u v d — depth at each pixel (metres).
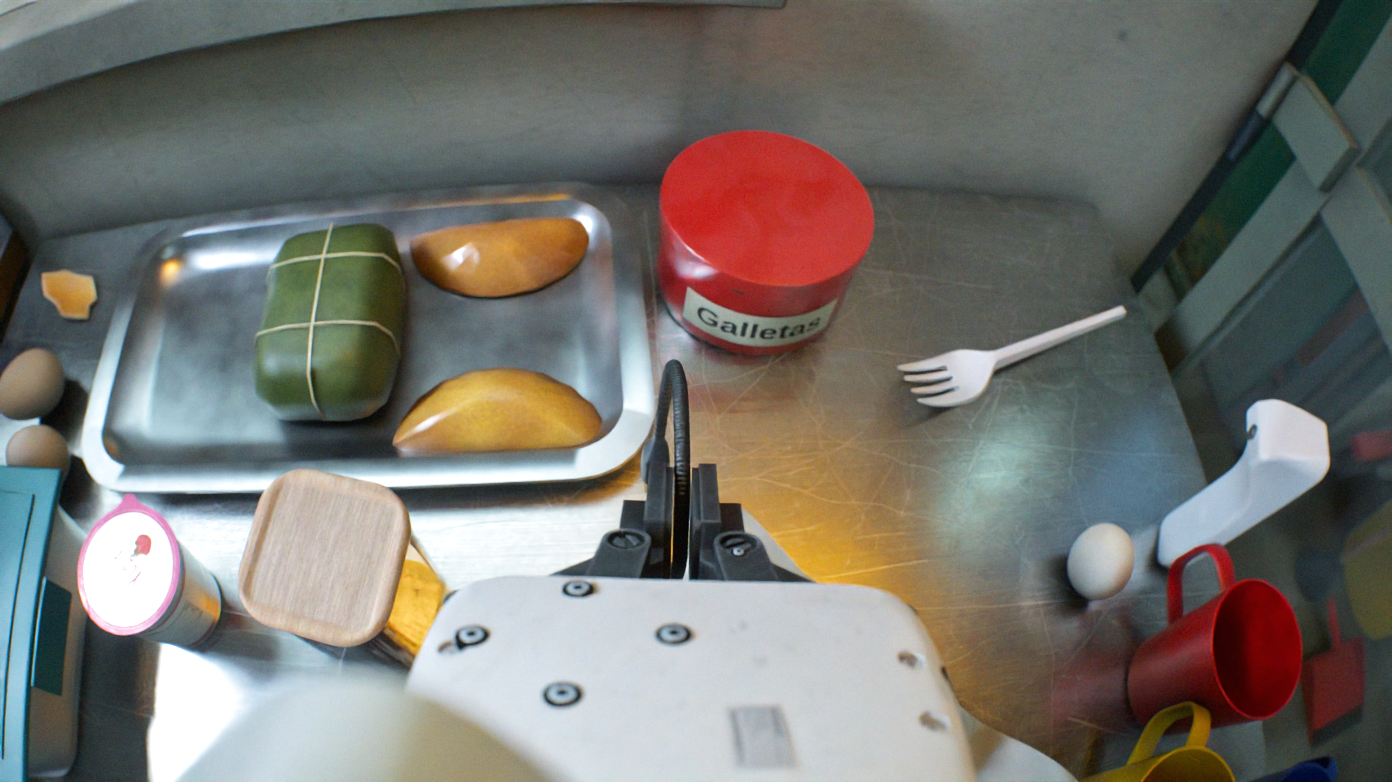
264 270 0.474
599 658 0.130
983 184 0.575
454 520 0.409
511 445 0.416
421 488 0.416
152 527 0.318
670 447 0.442
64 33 0.296
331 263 0.417
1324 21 0.394
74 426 0.407
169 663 0.346
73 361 0.430
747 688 0.123
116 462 0.378
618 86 0.472
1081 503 0.444
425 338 0.458
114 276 0.468
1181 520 0.412
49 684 0.277
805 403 0.463
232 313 0.456
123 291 0.436
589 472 0.406
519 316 0.472
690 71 0.467
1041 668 0.390
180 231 0.465
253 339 0.448
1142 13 0.418
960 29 0.442
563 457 0.409
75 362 0.430
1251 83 0.463
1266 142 1.331
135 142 0.436
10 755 0.240
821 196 0.448
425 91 0.455
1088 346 0.506
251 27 0.335
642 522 0.213
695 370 0.468
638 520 0.214
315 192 0.517
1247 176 1.418
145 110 0.414
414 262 0.481
